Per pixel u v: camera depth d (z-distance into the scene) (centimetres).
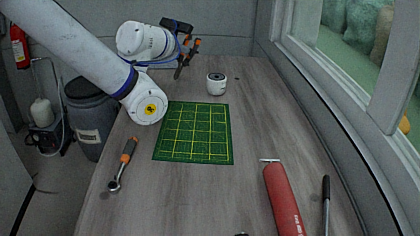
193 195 52.2
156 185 54.3
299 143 68.0
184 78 102.9
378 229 34.2
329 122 65.4
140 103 52.5
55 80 165.5
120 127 72.8
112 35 160.7
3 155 106.7
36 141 164.9
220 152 64.5
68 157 175.4
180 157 62.5
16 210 109.8
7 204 101.6
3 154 106.9
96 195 49.9
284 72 105.8
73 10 147.7
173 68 110.7
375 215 36.9
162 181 55.5
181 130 72.3
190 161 61.3
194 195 52.2
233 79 103.5
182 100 87.5
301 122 77.4
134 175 56.5
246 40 164.2
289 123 76.8
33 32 34.8
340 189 51.3
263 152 64.9
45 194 139.1
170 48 70.6
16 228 104.9
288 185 48.0
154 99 54.0
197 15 154.4
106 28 157.5
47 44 37.8
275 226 44.3
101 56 45.4
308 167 59.2
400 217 30.1
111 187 50.5
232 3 149.5
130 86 51.7
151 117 56.1
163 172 58.0
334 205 47.2
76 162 171.7
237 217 47.0
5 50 159.5
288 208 42.4
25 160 164.2
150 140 68.3
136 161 60.7
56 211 128.9
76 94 141.0
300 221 39.5
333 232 40.6
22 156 167.6
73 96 138.0
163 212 47.8
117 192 51.0
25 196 124.4
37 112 151.6
